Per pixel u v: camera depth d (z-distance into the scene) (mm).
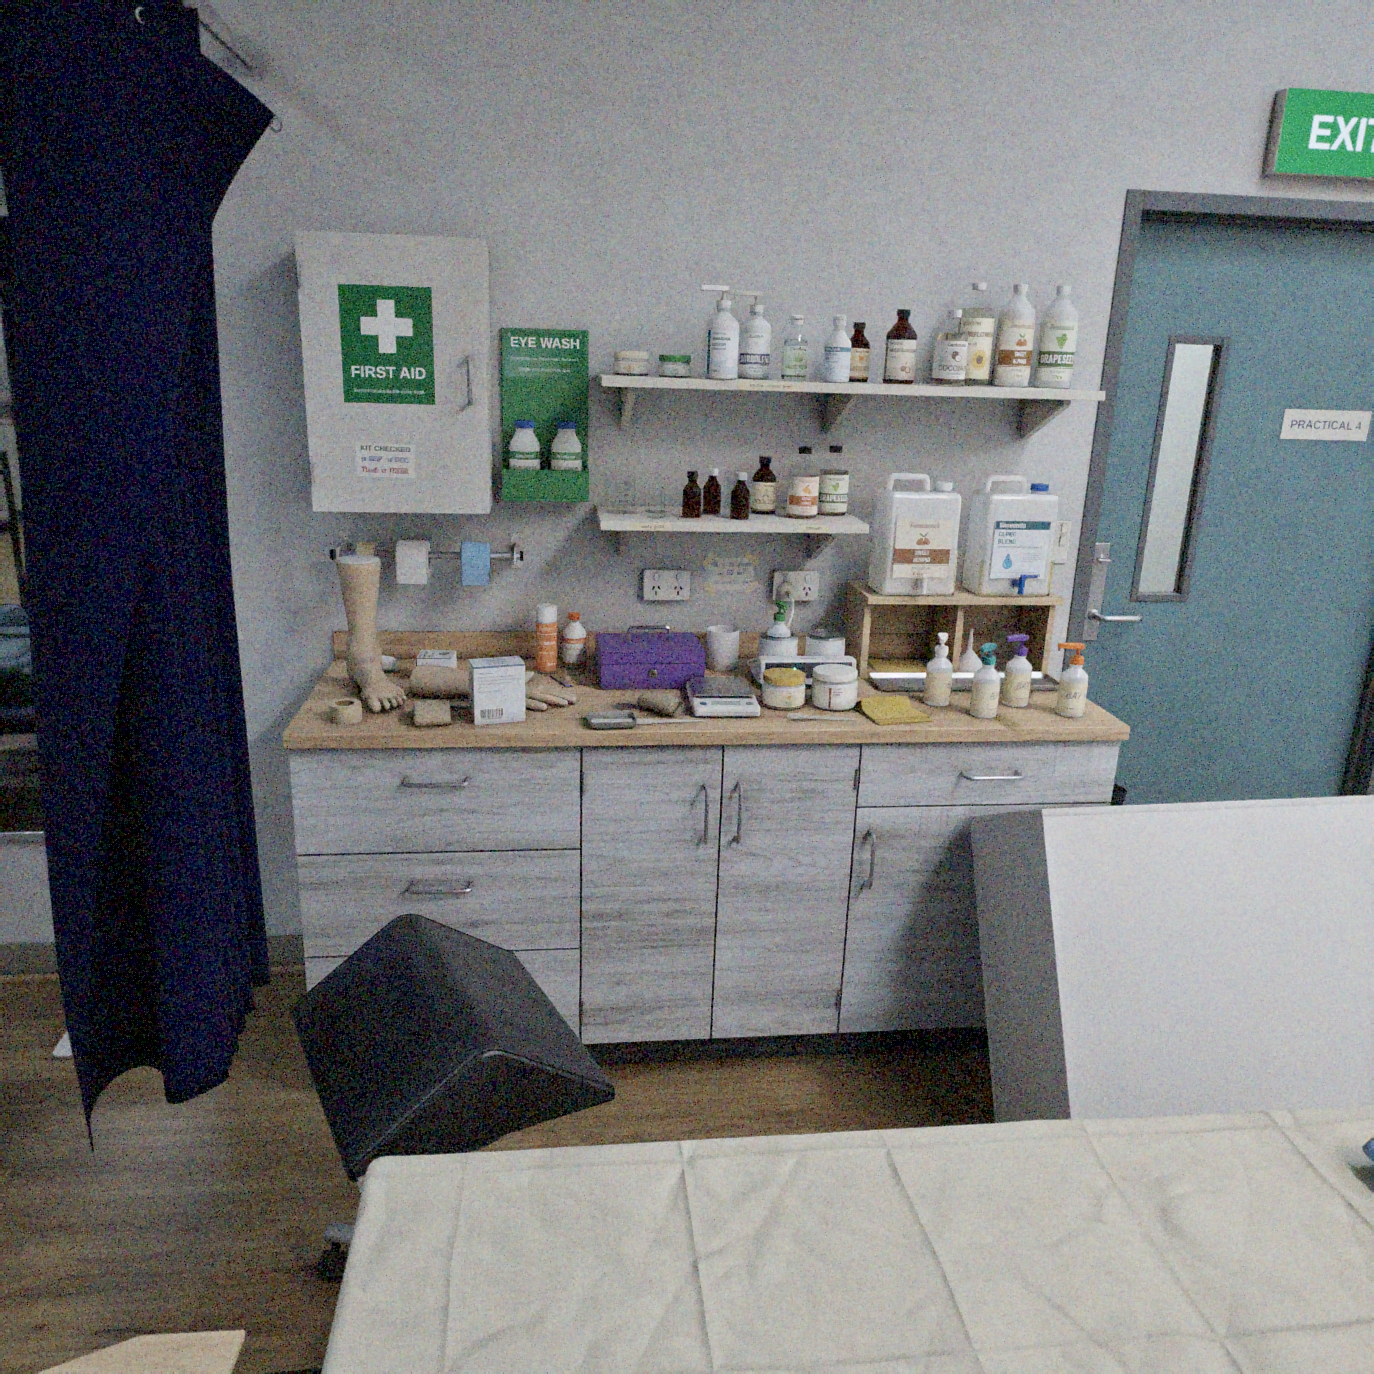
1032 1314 1172
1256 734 3306
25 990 2920
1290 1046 2175
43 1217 2172
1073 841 2168
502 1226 1268
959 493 2892
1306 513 3117
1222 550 3120
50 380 1451
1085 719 2518
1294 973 2200
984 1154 1409
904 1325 1153
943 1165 1388
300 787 2318
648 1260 1226
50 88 1386
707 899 2509
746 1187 1341
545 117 2519
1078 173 2693
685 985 2568
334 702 2343
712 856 2479
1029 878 2225
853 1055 2761
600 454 2754
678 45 2508
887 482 2697
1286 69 2679
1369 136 2705
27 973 2965
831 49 2548
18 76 1395
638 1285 1192
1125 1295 1201
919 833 2524
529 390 2678
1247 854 2224
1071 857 2162
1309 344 2975
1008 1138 1438
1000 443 2866
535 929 2480
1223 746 3305
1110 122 2667
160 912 1780
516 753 2353
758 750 2417
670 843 2457
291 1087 2574
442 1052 1652
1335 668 3272
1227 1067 2147
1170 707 3245
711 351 2446
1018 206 2699
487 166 2534
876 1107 2571
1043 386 2708
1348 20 2663
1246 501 3085
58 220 1414
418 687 2494
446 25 2443
